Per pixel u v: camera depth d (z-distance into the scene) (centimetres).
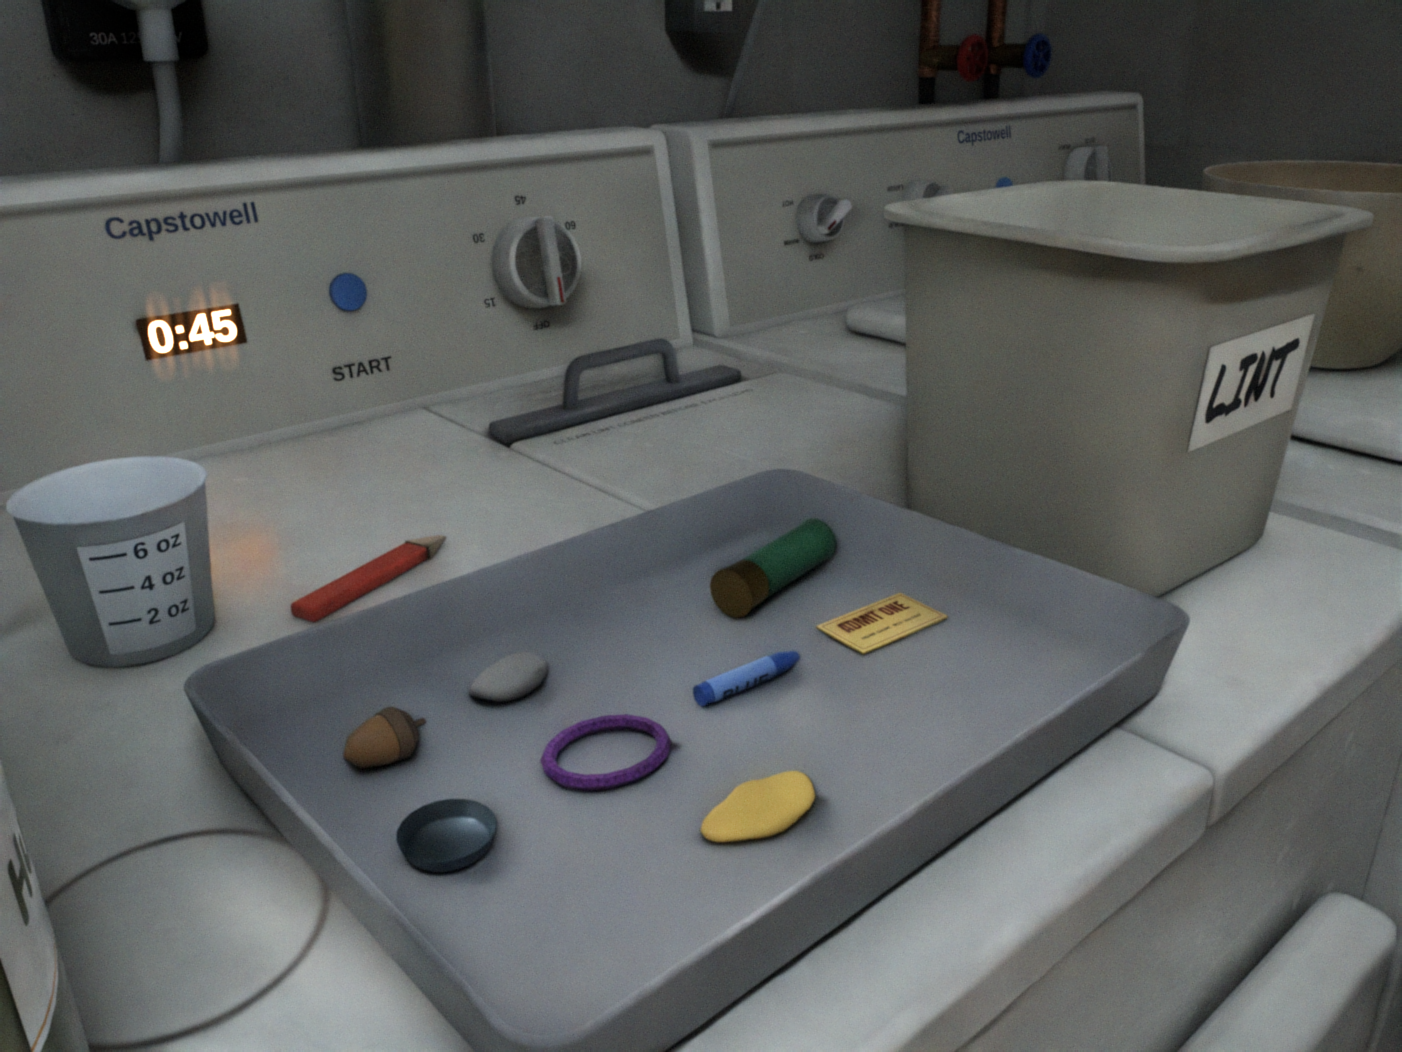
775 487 57.0
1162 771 39.5
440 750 40.6
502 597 47.5
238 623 50.1
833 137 100.6
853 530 54.5
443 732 41.7
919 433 55.5
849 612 49.8
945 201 54.8
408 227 76.3
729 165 93.4
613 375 85.3
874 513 53.4
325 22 85.7
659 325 90.8
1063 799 38.1
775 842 35.8
